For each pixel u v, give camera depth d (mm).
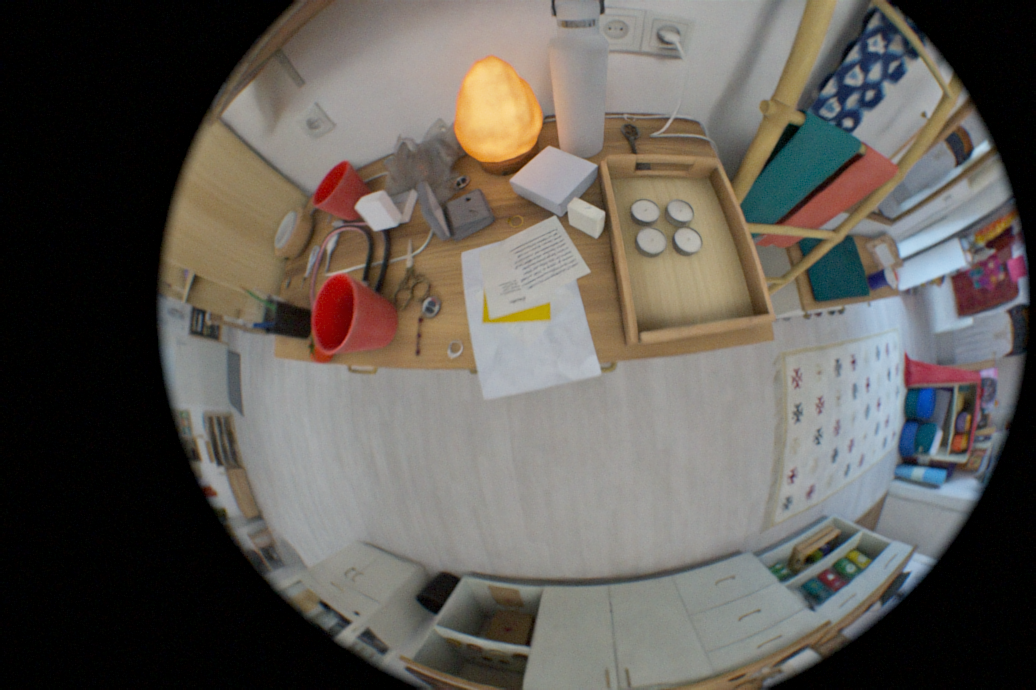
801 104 307
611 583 791
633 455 1038
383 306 258
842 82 168
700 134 385
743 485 980
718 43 226
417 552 800
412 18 123
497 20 182
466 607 531
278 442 843
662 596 608
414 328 291
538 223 327
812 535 737
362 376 1081
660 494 984
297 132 191
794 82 170
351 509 821
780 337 1177
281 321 208
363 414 1025
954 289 1358
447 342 288
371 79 198
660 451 1042
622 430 1068
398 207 314
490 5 151
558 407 1090
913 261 1050
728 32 197
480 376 279
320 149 275
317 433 947
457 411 1068
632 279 302
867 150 226
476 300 301
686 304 296
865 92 155
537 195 304
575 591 702
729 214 316
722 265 310
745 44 212
